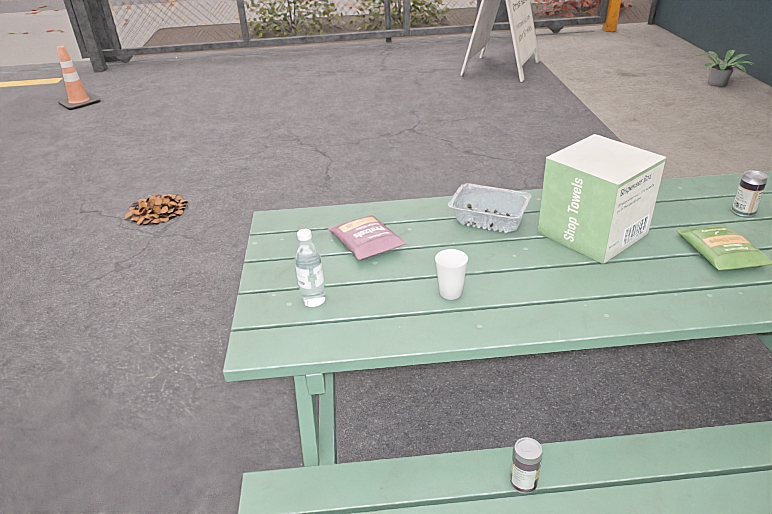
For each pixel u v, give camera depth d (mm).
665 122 4182
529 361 2342
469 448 2020
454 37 6213
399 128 4303
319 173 3768
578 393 2197
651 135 4014
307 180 3696
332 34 5978
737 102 4425
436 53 5775
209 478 1969
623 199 1535
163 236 3230
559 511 1349
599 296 1510
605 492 1383
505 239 1743
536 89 4837
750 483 1385
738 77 4861
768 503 1342
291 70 5537
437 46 5969
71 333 2602
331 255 1724
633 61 5313
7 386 2355
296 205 3444
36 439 2133
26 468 2032
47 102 5111
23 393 2321
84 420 2195
